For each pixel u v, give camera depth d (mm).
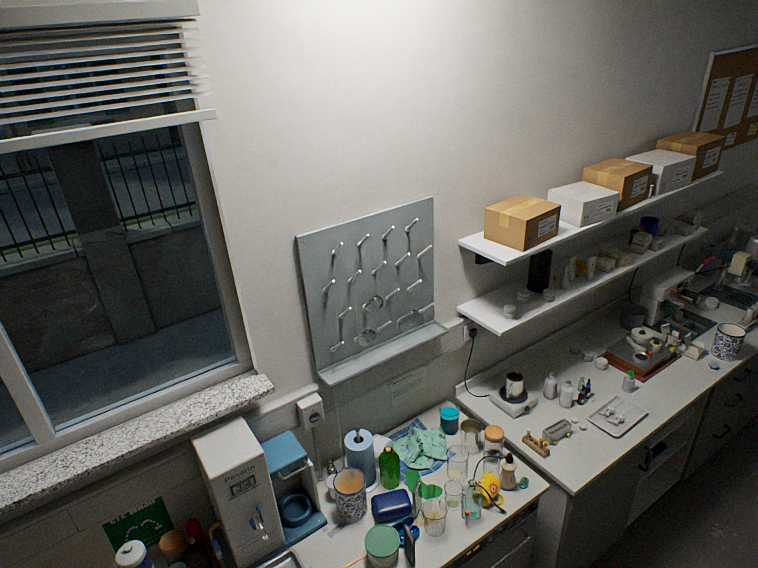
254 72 1438
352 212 1812
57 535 1594
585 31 2130
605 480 2210
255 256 1662
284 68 1481
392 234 1929
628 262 2578
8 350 1396
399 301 2088
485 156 2079
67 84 1169
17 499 1425
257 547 1792
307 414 1937
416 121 1818
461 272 2271
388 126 1760
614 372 2652
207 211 1560
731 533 2777
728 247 3125
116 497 1662
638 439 2247
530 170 2271
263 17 1396
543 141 2245
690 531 2801
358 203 1812
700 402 2693
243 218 1588
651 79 2524
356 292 1938
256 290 1713
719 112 3013
